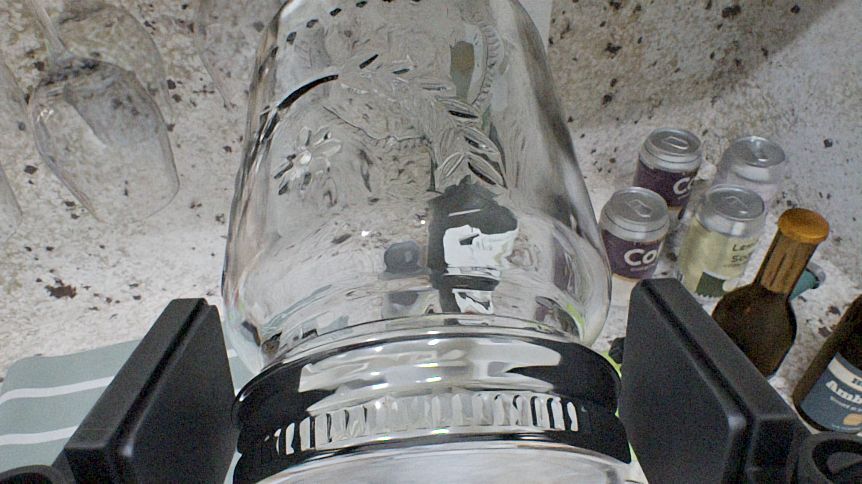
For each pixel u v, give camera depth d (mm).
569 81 693
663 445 95
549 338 93
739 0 698
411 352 89
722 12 701
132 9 497
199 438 96
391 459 85
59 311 664
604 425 94
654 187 680
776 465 74
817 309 641
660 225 578
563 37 652
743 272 623
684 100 772
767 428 72
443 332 89
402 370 87
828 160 659
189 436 92
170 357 91
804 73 659
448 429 82
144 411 79
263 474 90
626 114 755
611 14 653
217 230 665
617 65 701
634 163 817
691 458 85
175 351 92
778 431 72
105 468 73
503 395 86
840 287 662
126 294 680
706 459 81
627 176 822
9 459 535
